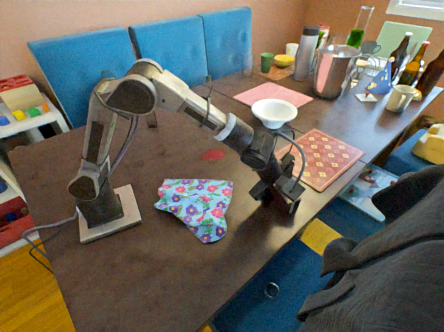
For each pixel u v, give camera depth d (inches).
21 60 47.91
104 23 53.92
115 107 14.92
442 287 10.12
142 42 49.03
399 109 40.49
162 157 32.56
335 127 37.79
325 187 27.95
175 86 15.35
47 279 49.46
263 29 87.55
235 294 19.75
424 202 16.92
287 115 37.55
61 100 44.92
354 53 42.76
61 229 23.70
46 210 25.98
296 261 32.47
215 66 63.88
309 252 33.82
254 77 52.98
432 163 47.22
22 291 47.74
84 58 43.78
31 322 43.71
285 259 32.68
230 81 51.43
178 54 54.63
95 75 46.12
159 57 52.45
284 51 102.57
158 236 23.51
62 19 48.79
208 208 25.95
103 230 23.34
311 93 46.86
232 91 47.76
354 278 16.86
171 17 63.12
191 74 59.30
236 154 32.94
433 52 74.88
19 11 44.20
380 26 81.76
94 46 44.23
